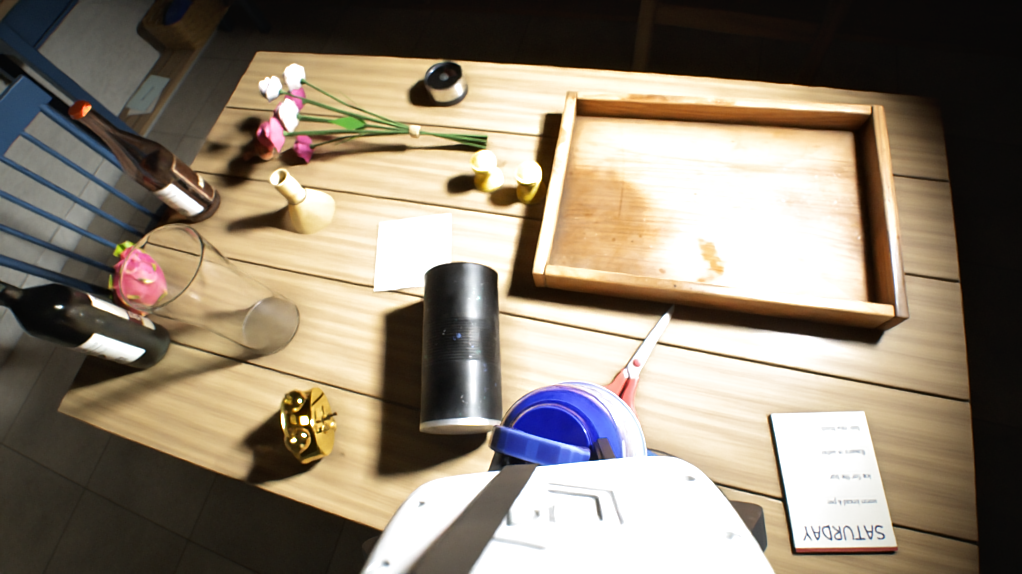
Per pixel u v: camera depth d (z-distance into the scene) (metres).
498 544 0.112
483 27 2.008
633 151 0.738
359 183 0.816
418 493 0.157
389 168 0.818
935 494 0.510
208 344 0.738
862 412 0.550
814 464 0.538
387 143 0.841
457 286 0.597
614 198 0.711
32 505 1.480
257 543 1.326
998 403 1.164
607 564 0.098
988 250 1.316
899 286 0.557
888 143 0.687
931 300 0.591
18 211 1.693
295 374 0.695
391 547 0.122
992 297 1.266
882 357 0.575
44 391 1.647
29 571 1.393
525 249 0.714
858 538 0.502
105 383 0.741
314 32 2.183
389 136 0.847
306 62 0.965
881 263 0.590
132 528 1.399
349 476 0.624
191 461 0.667
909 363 0.567
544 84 0.837
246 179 0.867
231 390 0.701
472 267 0.611
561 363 0.638
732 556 0.098
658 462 0.155
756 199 0.673
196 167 0.898
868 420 0.551
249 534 1.339
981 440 1.139
